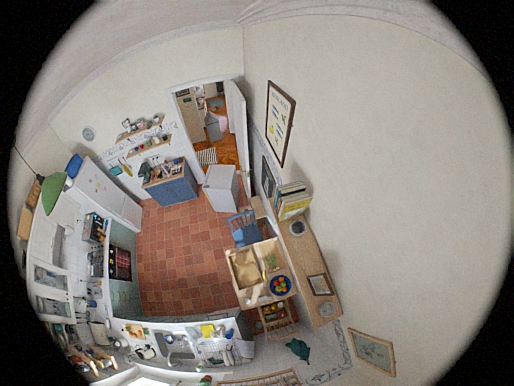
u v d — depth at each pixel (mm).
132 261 1972
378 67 217
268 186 1728
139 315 1463
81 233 1202
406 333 198
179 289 2020
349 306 579
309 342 1086
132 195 2625
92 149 1342
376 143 337
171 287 2017
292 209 803
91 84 647
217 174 2250
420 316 174
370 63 232
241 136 1754
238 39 1119
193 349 943
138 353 606
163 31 604
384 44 155
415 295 221
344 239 595
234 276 1569
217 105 5213
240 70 1500
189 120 3296
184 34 845
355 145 422
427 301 170
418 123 189
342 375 404
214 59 1269
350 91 352
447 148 134
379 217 385
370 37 175
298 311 1762
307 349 903
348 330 549
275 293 1479
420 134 194
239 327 1226
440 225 175
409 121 211
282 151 1068
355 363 433
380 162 342
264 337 1557
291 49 521
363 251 477
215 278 2196
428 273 194
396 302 291
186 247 2437
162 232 2542
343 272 628
